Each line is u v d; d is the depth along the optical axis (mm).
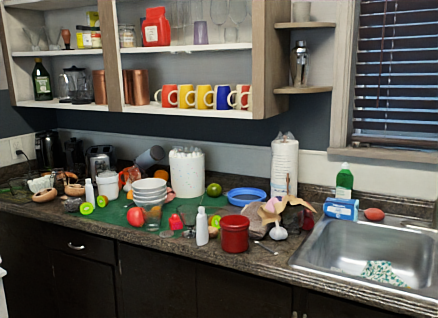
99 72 1918
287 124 1774
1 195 1991
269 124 1816
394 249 1522
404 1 1486
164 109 1730
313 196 1771
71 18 2243
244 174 1934
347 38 1565
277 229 1410
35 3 2037
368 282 1143
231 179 1960
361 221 1567
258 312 1332
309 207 1406
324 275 1194
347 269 1561
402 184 1593
